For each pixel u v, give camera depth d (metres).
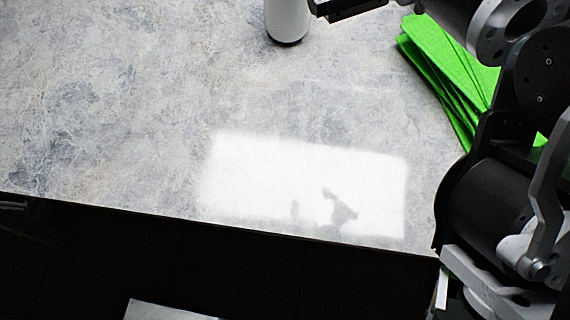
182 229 1.384
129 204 0.580
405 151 0.610
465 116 0.587
